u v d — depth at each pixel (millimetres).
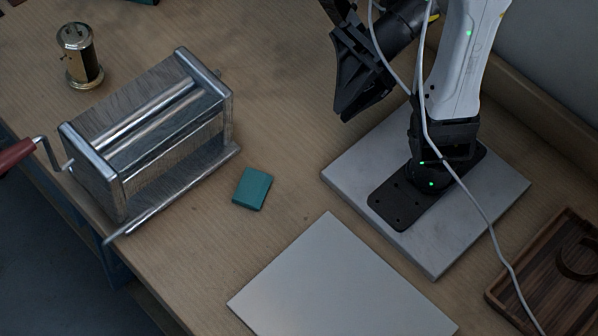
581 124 1074
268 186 1055
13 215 1990
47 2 1210
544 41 1051
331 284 987
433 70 929
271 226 1032
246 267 998
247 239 1019
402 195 1040
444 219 1037
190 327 951
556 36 1029
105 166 907
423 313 976
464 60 865
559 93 1088
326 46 1205
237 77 1160
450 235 1025
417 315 974
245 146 1096
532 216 1070
